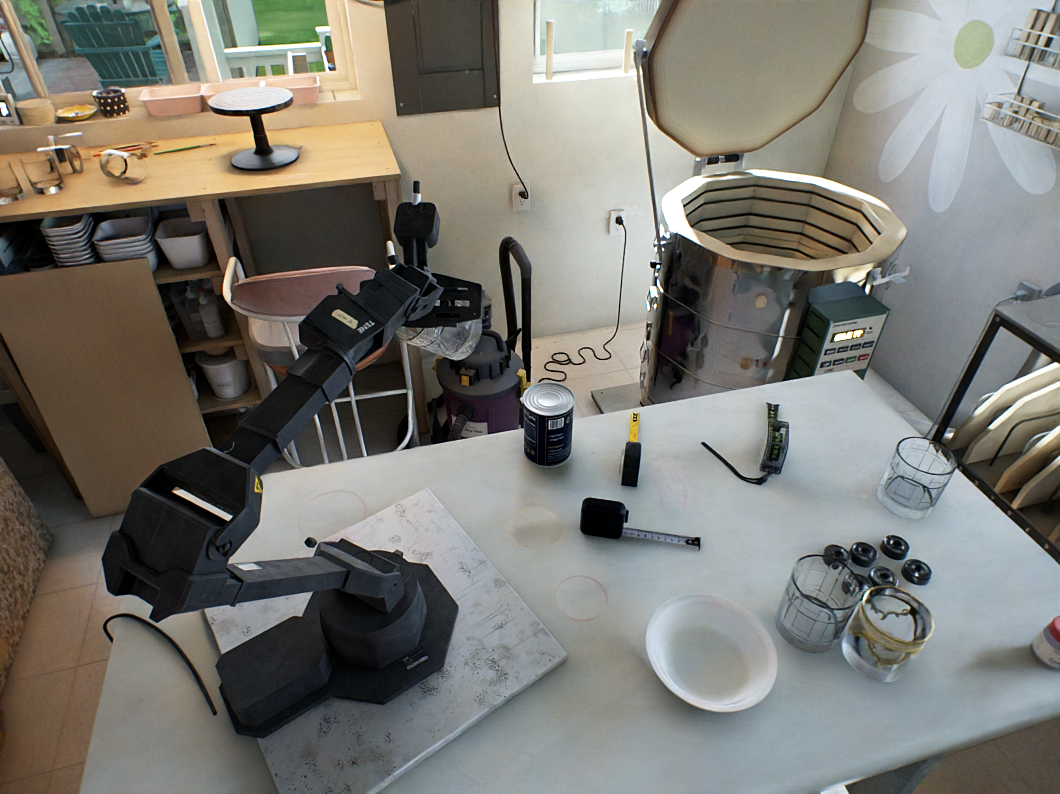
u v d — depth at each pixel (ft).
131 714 2.739
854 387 4.344
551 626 3.034
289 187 6.761
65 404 7.338
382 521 3.451
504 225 9.647
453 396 8.109
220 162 7.243
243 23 22.071
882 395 9.818
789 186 7.840
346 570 2.502
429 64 8.082
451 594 3.113
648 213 10.167
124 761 2.598
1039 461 6.278
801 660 2.900
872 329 6.370
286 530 3.468
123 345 7.189
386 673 2.787
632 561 3.305
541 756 2.602
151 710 2.751
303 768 2.531
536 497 3.632
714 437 3.988
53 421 7.396
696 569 3.266
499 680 2.792
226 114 6.656
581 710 2.739
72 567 7.568
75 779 5.848
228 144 7.677
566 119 8.960
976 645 2.949
